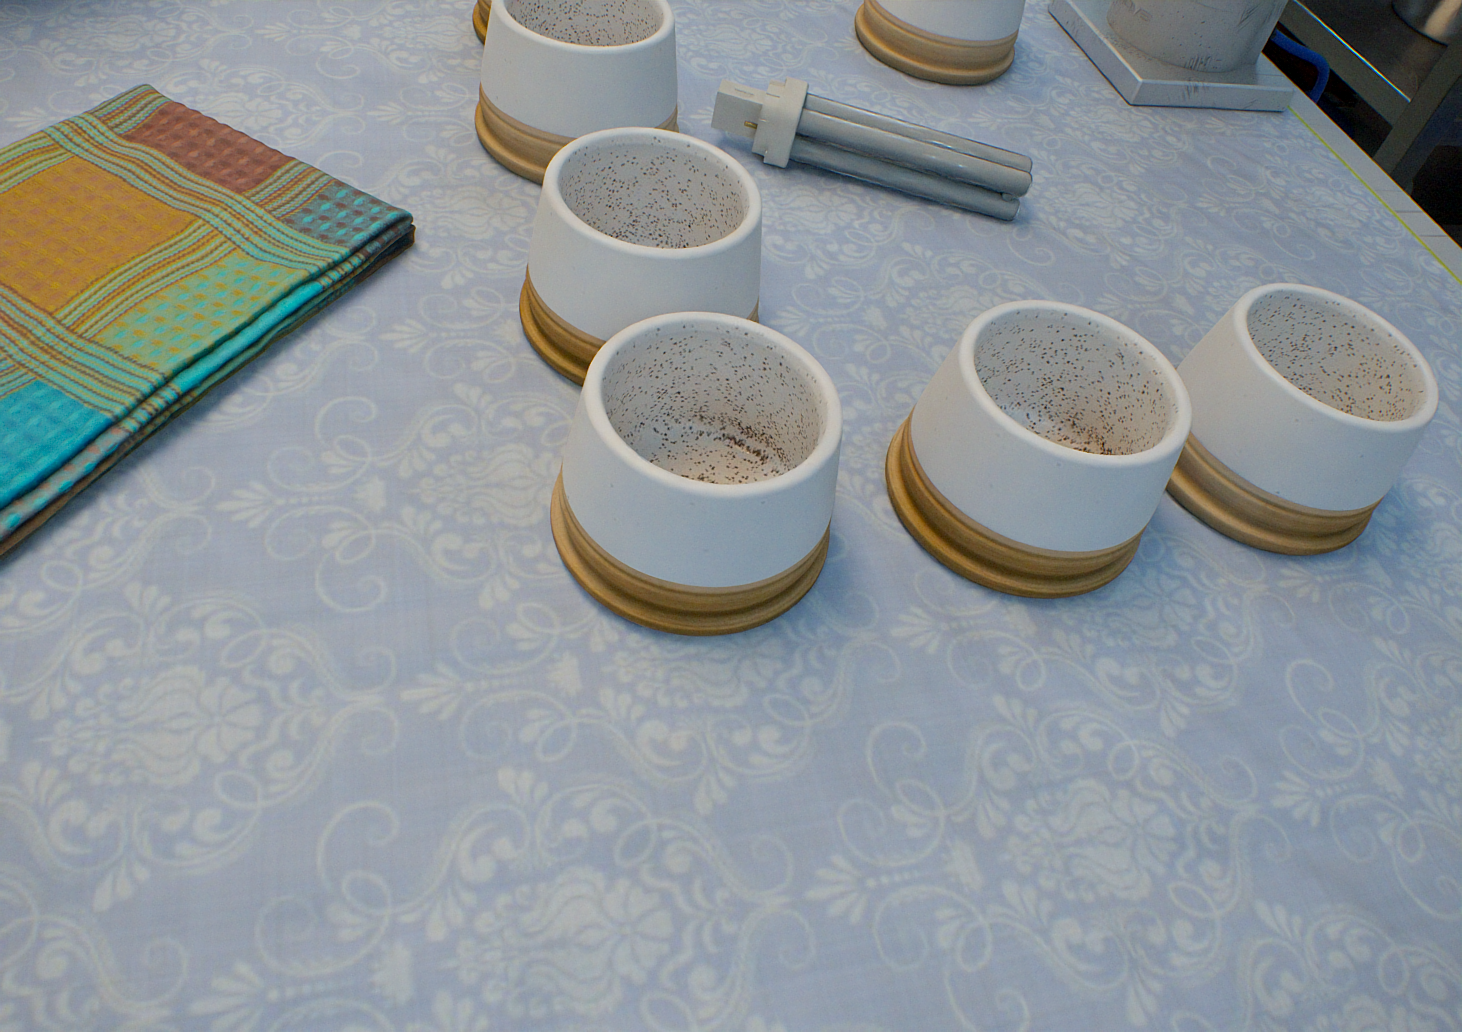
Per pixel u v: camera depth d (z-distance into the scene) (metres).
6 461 0.331
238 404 0.378
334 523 0.351
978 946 0.294
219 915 0.269
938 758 0.330
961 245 0.510
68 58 0.500
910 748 0.331
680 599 0.328
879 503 0.395
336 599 0.333
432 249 0.448
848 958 0.287
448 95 0.525
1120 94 0.639
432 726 0.311
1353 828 0.336
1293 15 1.300
